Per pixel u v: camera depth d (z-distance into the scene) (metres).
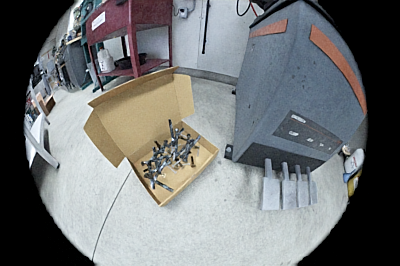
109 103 0.254
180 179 0.390
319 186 0.281
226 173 0.420
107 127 0.271
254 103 0.321
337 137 0.137
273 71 0.199
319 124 0.165
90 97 0.805
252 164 0.390
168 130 0.492
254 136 0.287
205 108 0.728
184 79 0.414
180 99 0.462
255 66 0.366
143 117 0.367
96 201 0.240
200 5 0.551
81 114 0.605
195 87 0.945
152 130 0.420
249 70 0.470
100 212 0.212
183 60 1.026
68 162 0.300
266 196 0.223
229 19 0.597
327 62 0.069
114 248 0.111
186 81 0.422
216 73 1.040
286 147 0.270
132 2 0.242
